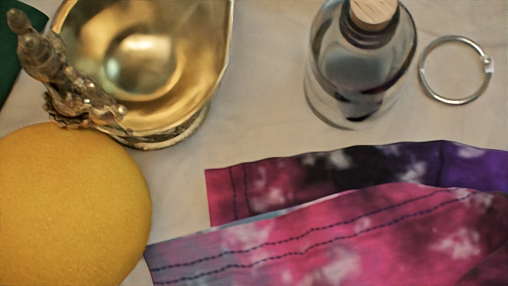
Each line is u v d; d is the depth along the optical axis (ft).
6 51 1.462
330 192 1.441
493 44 1.499
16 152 1.247
